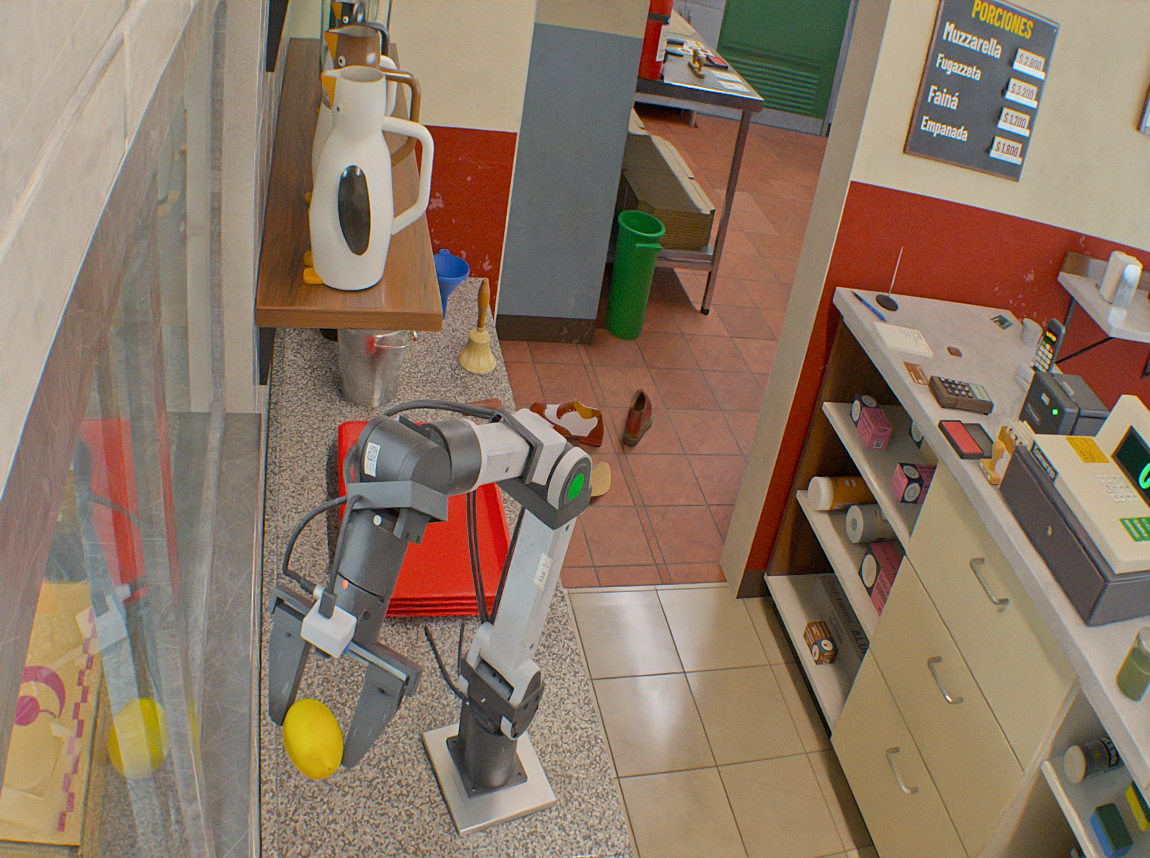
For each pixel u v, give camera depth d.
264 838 1.036
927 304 2.568
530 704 1.159
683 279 4.633
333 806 1.172
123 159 0.268
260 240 1.167
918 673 2.145
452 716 1.321
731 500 3.420
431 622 1.442
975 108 2.332
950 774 2.000
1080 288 2.637
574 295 3.875
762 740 2.633
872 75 2.245
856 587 2.530
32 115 0.165
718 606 3.005
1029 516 1.813
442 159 2.102
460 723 1.254
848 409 2.659
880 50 2.205
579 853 1.198
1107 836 1.563
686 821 2.388
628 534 3.176
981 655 1.917
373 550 0.798
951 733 2.006
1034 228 2.599
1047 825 1.913
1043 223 2.598
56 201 0.191
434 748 1.260
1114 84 2.402
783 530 2.874
